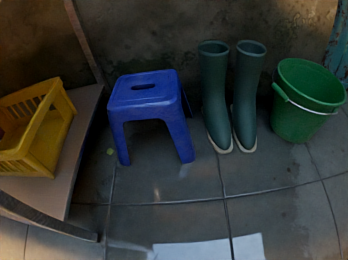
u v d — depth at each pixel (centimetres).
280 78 53.4
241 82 59.6
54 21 48.8
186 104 77.2
